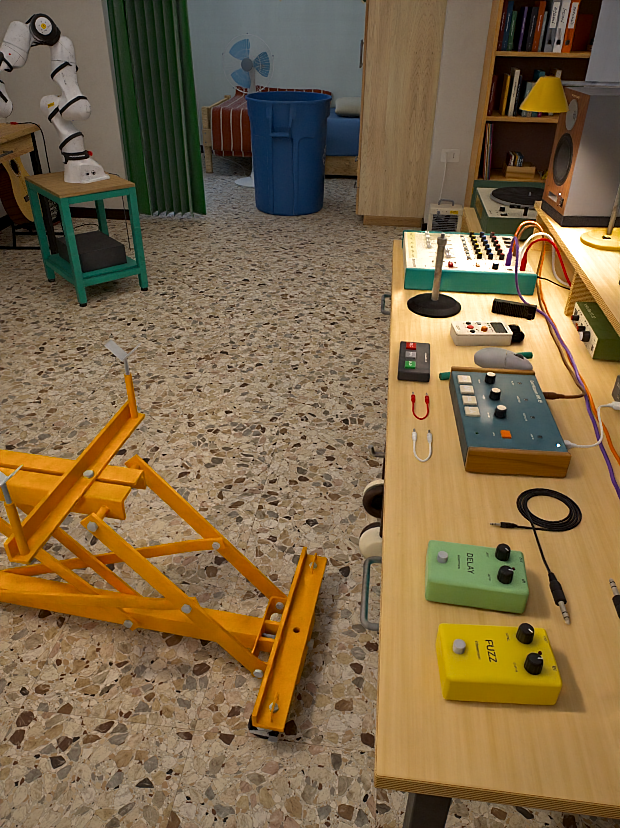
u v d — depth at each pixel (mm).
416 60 3991
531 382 1118
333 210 4896
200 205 4581
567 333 1383
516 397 1074
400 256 1794
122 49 4050
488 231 2164
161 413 2450
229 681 1486
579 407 1127
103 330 3061
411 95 4099
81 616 1593
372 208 4513
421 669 678
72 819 1231
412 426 1070
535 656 629
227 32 6094
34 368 2737
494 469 954
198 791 1278
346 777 1305
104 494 1318
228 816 1239
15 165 4016
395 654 694
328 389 2619
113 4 3973
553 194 1671
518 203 2225
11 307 3277
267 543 1867
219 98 6417
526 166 4005
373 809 1253
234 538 1883
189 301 3371
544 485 942
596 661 689
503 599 728
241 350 2903
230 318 3196
